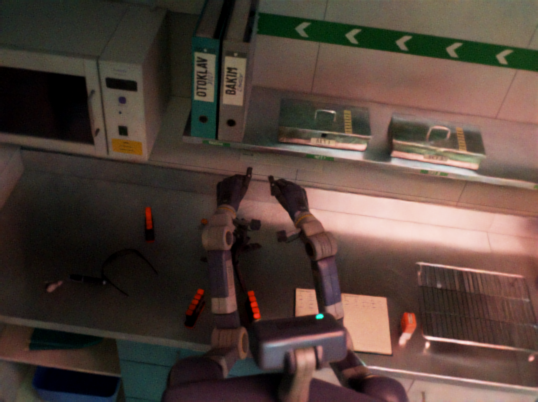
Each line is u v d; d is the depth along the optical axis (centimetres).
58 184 221.1
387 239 215.9
